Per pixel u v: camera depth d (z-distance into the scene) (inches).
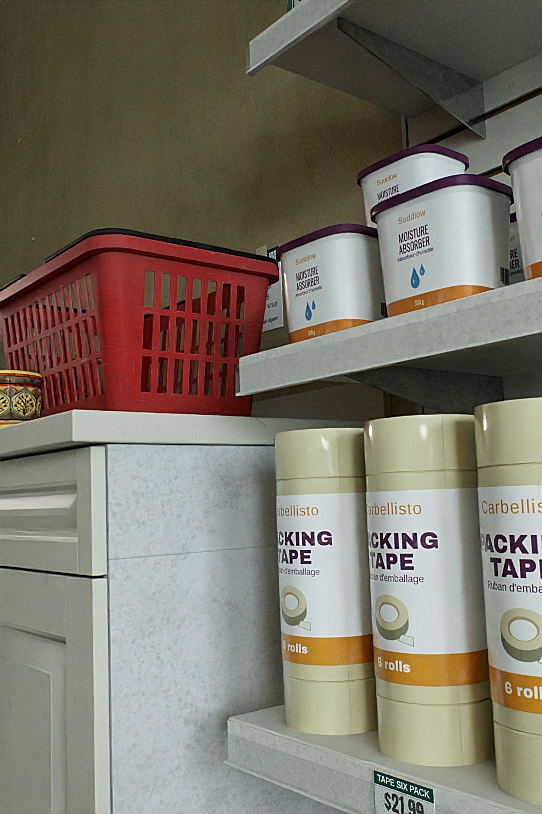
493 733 27.21
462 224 27.97
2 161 97.59
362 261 32.86
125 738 34.69
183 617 37.08
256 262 44.80
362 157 48.90
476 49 38.06
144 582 36.04
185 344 42.61
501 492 24.10
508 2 34.49
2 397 44.12
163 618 36.44
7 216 95.55
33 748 38.87
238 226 58.72
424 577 27.03
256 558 39.97
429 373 36.22
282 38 35.95
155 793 35.28
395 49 37.18
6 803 41.25
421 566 27.09
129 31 73.17
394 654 27.37
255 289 45.39
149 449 36.92
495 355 33.23
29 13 92.54
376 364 28.67
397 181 37.15
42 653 38.88
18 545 41.22
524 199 25.83
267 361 33.97
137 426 36.00
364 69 39.48
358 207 49.00
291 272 34.64
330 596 30.80
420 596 27.01
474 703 26.79
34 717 38.92
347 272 32.59
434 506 27.22
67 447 37.44
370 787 26.81
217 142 61.28
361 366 29.59
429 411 43.07
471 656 26.89
